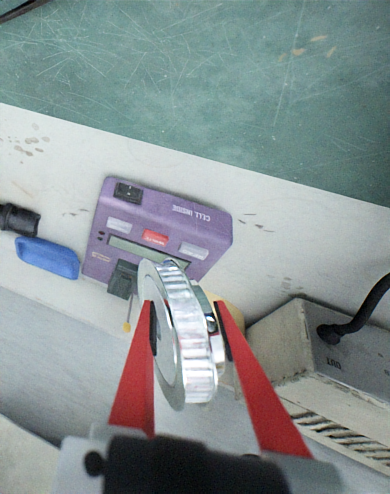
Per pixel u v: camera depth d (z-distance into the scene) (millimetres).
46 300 472
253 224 287
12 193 411
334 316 303
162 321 185
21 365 451
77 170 332
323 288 306
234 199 277
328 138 211
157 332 198
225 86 214
